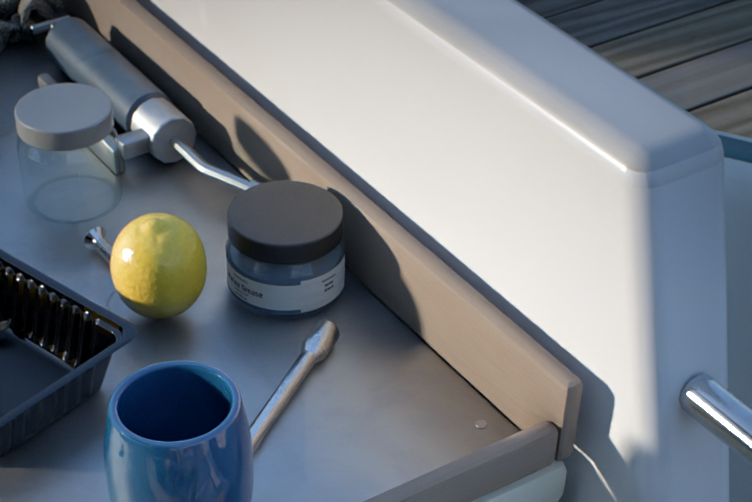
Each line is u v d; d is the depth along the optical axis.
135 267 0.985
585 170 0.849
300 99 1.098
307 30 1.053
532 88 0.873
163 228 0.988
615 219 0.842
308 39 1.056
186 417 0.893
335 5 1.009
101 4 1.274
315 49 1.053
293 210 1.027
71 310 0.989
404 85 0.974
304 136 1.114
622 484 0.932
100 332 0.976
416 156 0.994
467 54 0.908
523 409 0.947
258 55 1.128
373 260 1.040
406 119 0.987
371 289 1.058
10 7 1.318
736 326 1.518
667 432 0.897
